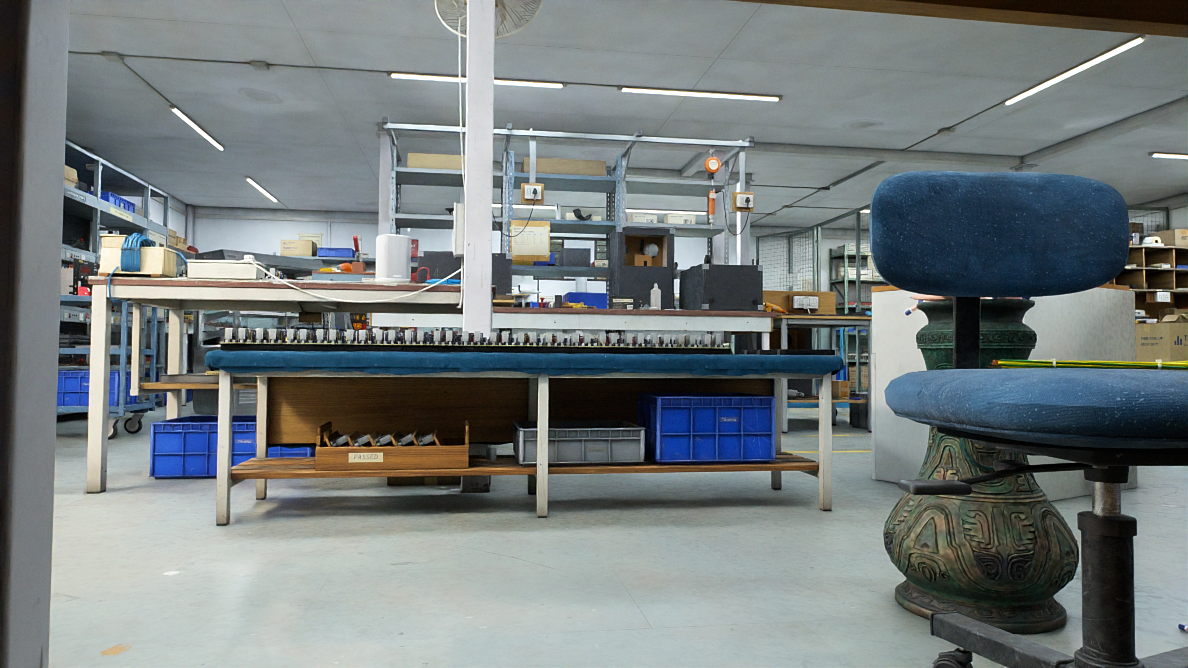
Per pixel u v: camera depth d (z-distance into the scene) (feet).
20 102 1.158
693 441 8.149
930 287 3.701
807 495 9.020
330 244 31.541
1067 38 14.245
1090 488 9.198
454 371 7.497
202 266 9.055
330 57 15.412
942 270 3.685
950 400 2.712
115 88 17.296
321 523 7.308
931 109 18.318
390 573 5.635
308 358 7.271
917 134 20.346
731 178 24.594
